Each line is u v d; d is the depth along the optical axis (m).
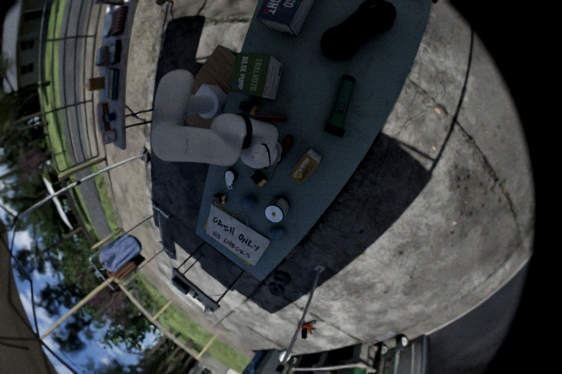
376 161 0.960
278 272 2.051
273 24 0.315
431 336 1.006
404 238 1.028
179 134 0.312
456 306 0.713
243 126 0.343
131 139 2.490
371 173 1.021
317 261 1.679
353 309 1.679
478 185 0.420
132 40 1.431
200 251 2.889
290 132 0.539
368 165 1.010
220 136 0.346
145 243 4.534
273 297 2.430
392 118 0.749
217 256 2.669
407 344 1.171
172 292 5.736
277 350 3.542
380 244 1.193
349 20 0.203
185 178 2.181
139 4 1.032
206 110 0.607
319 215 0.627
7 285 0.577
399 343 1.228
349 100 0.358
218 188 0.851
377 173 0.992
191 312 5.871
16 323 0.454
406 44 0.172
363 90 0.338
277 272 2.064
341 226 1.359
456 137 0.463
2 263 0.643
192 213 2.467
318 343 2.482
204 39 1.105
